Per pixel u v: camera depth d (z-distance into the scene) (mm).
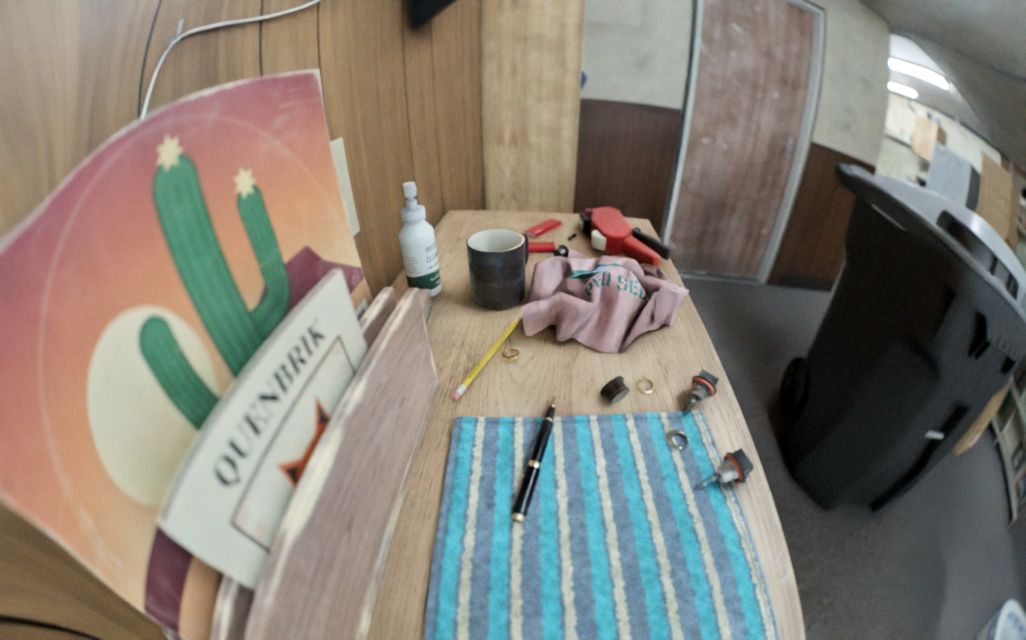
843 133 1593
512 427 347
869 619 588
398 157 538
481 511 275
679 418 358
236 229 144
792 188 1890
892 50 1355
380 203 501
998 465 732
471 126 974
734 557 237
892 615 539
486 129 1110
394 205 550
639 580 229
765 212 2073
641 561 242
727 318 1982
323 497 166
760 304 2125
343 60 325
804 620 696
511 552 248
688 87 1629
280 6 183
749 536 250
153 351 93
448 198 842
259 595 103
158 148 78
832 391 982
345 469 192
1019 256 616
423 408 339
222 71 158
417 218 460
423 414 339
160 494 84
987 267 330
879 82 1275
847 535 903
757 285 2326
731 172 1940
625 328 451
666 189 2006
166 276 100
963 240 392
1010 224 481
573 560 244
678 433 341
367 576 203
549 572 236
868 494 939
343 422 194
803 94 1547
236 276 148
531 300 515
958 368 492
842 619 644
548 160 1173
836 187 1830
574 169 1188
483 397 382
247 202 149
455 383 397
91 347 53
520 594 222
